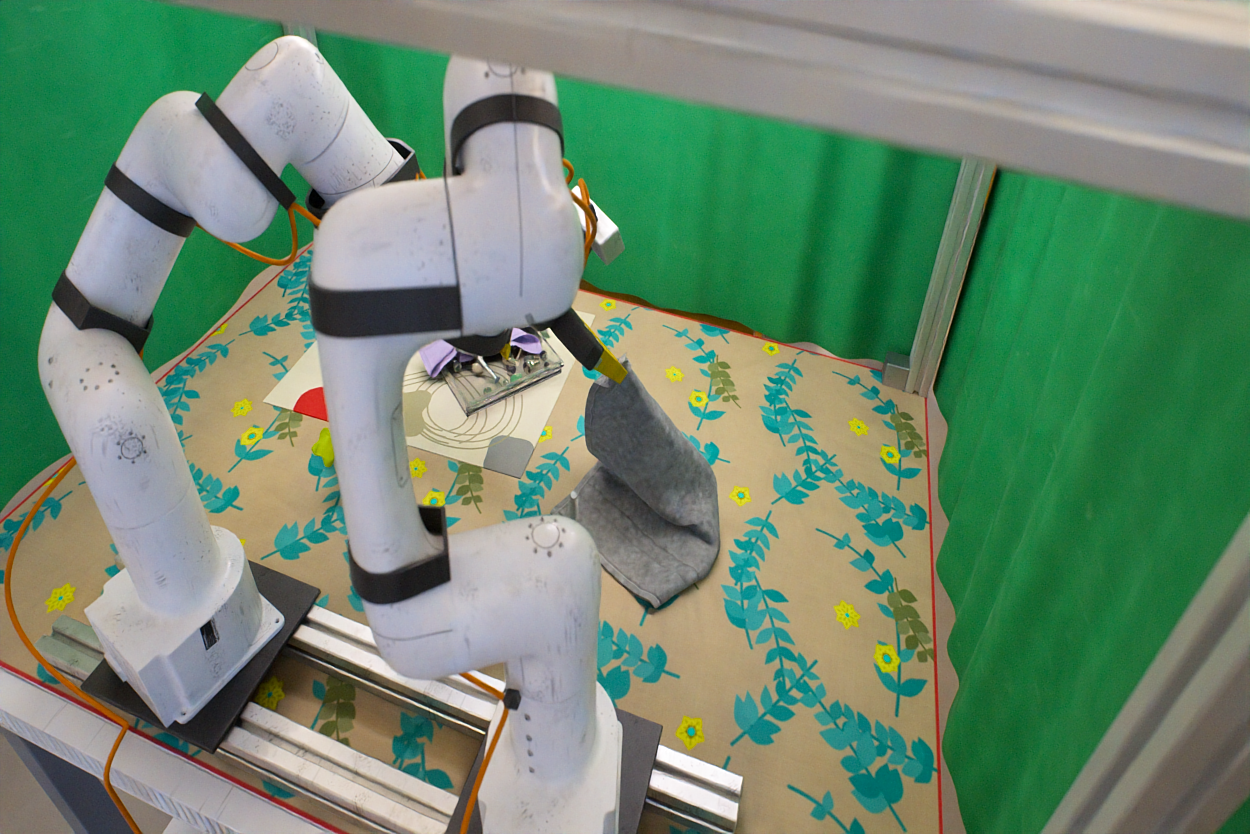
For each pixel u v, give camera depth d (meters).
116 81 0.983
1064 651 0.581
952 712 0.789
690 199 1.232
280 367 1.163
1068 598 0.584
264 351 1.189
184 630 0.687
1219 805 0.323
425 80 1.284
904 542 0.990
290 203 0.634
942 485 1.040
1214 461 0.416
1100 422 0.554
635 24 0.248
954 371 1.143
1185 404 0.464
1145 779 0.333
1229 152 0.205
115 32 0.971
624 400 0.896
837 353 1.271
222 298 1.240
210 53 1.146
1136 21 0.197
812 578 0.939
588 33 0.246
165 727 0.701
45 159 0.918
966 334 1.107
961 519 0.897
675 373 1.214
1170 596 0.432
